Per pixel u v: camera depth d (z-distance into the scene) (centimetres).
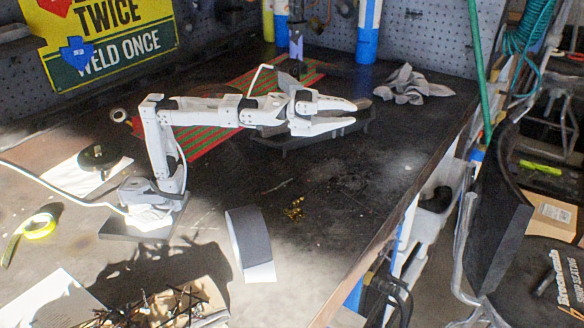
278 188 85.6
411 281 162.9
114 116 113.9
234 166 92.5
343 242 72.5
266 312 61.0
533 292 84.6
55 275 67.5
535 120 261.1
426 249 168.9
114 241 73.9
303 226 76.0
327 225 76.1
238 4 155.4
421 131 103.4
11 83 98.9
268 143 91.7
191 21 136.5
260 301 62.7
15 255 71.4
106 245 73.1
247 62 145.4
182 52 140.8
